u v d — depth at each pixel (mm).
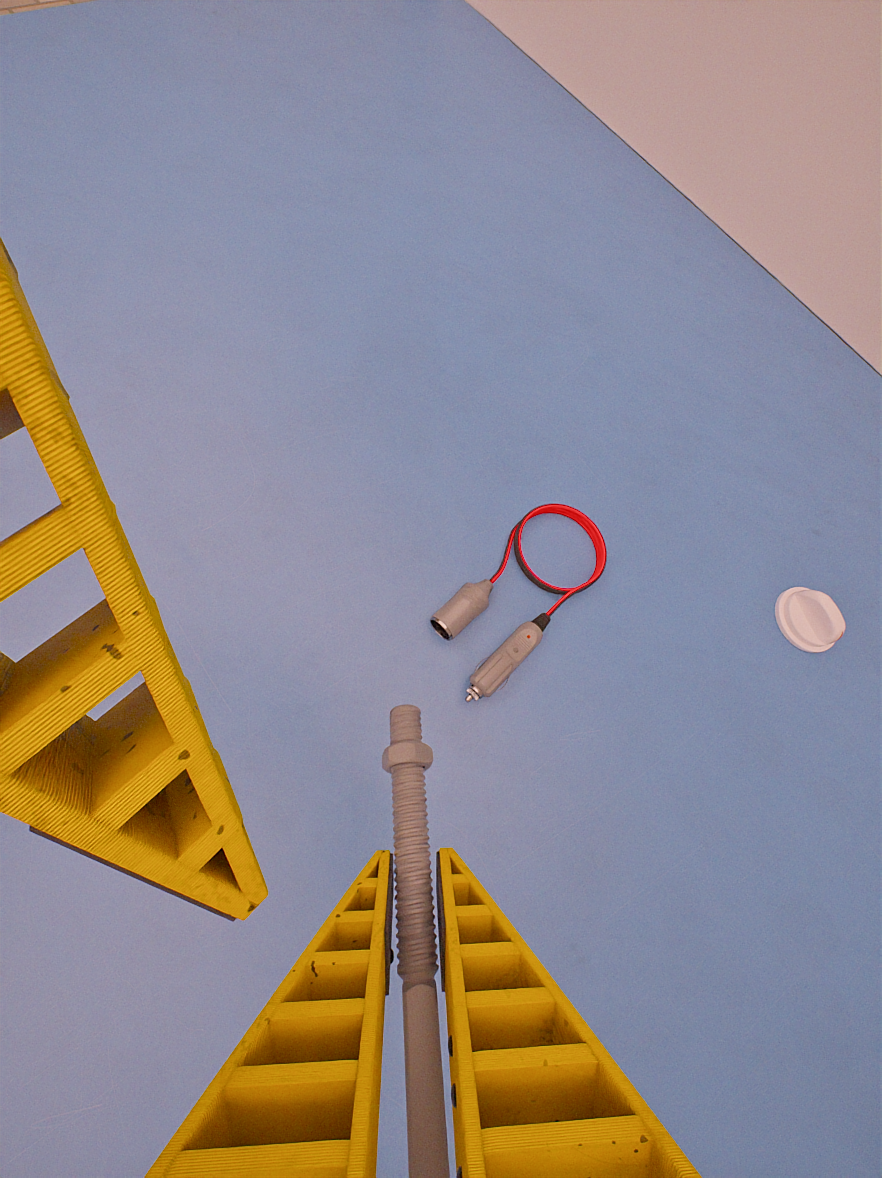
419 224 493
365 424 402
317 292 439
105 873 272
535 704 349
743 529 436
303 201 475
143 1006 256
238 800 296
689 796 346
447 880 138
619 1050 288
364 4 611
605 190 569
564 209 543
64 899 265
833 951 328
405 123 544
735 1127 285
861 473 487
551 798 329
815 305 556
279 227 458
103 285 401
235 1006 263
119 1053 248
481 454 412
